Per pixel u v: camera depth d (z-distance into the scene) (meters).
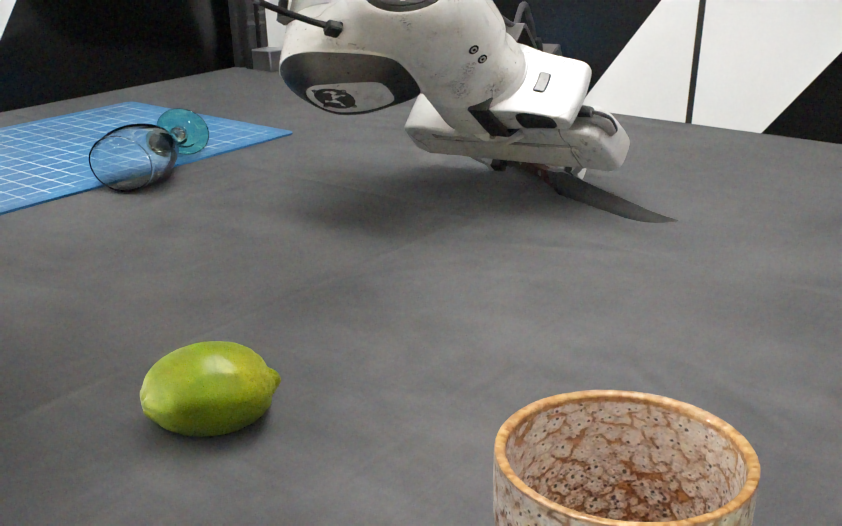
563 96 0.771
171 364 0.495
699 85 1.132
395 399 0.552
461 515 0.451
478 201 0.888
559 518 0.308
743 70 1.095
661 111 1.173
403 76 0.737
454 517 0.449
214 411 0.488
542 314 0.657
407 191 0.919
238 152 1.057
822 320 0.643
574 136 0.818
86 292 0.701
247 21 1.486
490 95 0.765
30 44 1.261
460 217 0.846
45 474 0.486
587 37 1.195
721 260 0.745
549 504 0.310
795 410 0.536
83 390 0.566
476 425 0.525
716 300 0.675
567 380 0.570
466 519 0.448
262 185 0.942
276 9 0.703
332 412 0.539
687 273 0.722
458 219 0.842
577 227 0.819
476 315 0.657
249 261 0.754
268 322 0.650
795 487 0.468
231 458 0.497
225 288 0.705
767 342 0.614
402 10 0.676
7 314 0.667
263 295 0.692
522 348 0.610
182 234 0.814
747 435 0.512
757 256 0.752
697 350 0.605
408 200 0.893
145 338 0.629
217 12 1.485
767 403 0.543
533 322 0.645
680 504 0.381
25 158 1.034
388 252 0.769
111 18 1.344
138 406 0.548
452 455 0.498
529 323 0.644
